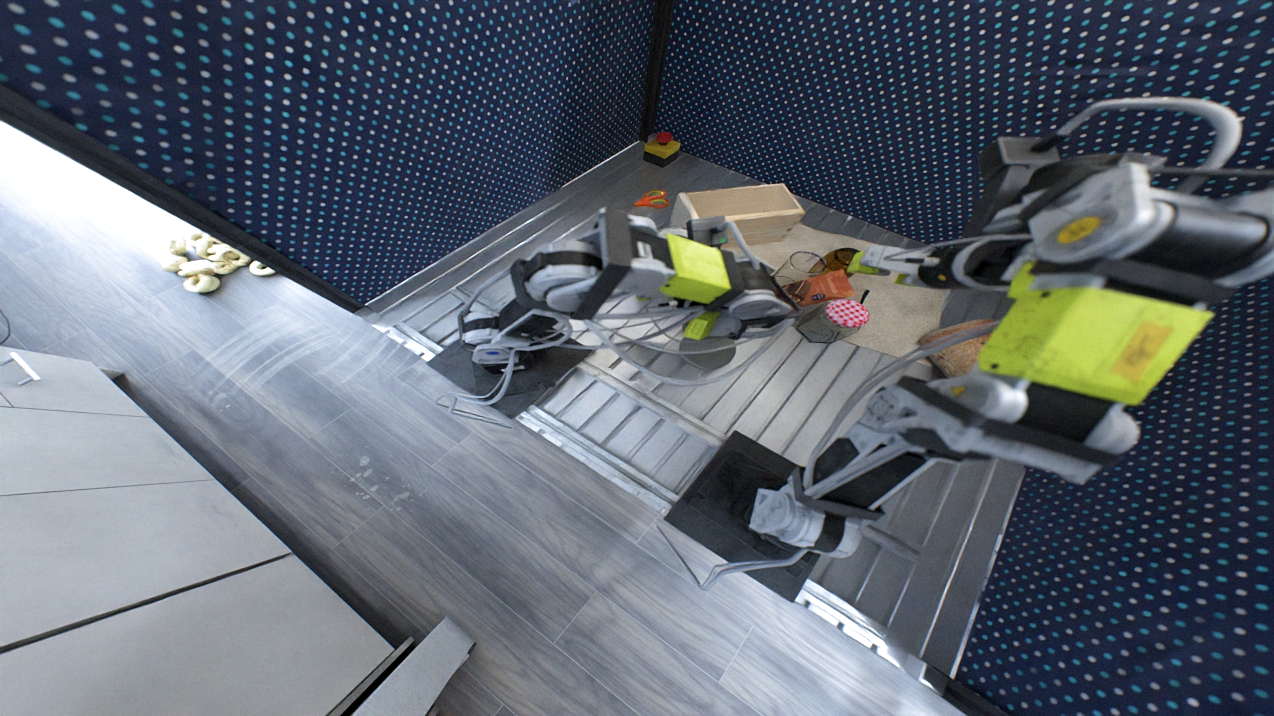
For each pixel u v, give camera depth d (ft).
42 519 2.309
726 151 2.930
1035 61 1.668
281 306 4.979
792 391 2.091
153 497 2.951
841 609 1.493
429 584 3.474
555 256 1.020
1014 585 1.536
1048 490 1.720
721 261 1.158
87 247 5.368
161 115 1.114
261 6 1.106
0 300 4.862
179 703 1.885
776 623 3.423
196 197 1.310
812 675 3.244
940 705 3.175
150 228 5.600
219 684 2.060
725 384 2.067
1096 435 0.687
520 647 3.266
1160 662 1.091
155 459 3.342
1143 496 1.423
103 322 4.754
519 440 4.189
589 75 2.264
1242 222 0.585
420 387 4.467
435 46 1.527
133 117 1.077
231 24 1.088
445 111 1.756
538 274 1.023
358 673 2.603
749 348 2.192
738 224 2.316
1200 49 1.419
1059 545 1.518
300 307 4.983
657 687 3.165
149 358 4.526
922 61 1.869
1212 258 0.602
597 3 1.945
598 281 0.947
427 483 3.922
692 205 2.481
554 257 1.019
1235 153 1.586
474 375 1.886
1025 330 0.724
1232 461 1.301
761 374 2.107
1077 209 0.711
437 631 3.114
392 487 3.889
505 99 1.950
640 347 2.167
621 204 2.795
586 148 2.760
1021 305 0.757
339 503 3.793
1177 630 1.112
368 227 1.894
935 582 1.620
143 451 3.346
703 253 1.122
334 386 4.432
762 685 3.198
